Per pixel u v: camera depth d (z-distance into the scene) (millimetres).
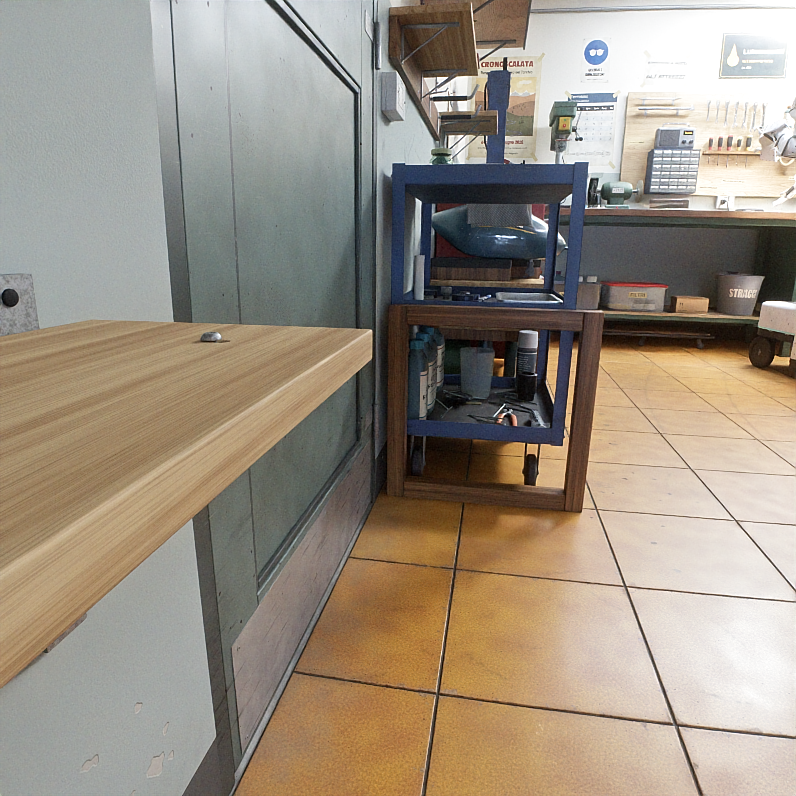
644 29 3695
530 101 3944
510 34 2007
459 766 681
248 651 676
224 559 602
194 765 548
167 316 464
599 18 3728
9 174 300
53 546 88
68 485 107
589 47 3784
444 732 731
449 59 1535
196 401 167
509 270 1999
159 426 144
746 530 1272
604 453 1761
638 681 819
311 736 722
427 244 1856
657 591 1042
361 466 1250
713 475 1591
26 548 84
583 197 1220
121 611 423
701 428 2018
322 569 983
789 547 1196
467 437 1418
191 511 131
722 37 3618
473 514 1348
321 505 959
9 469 114
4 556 82
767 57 3598
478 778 664
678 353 3518
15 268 309
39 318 329
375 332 1312
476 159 4116
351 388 1167
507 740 719
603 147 3934
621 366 3092
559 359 1322
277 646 776
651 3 3646
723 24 3598
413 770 675
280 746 706
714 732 726
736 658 863
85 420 148
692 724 740
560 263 4198
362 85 1062
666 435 1938
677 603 1005
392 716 756
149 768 468
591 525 1297
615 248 4098
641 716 755
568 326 1251
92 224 369
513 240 1950
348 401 1148
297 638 864
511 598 1022
